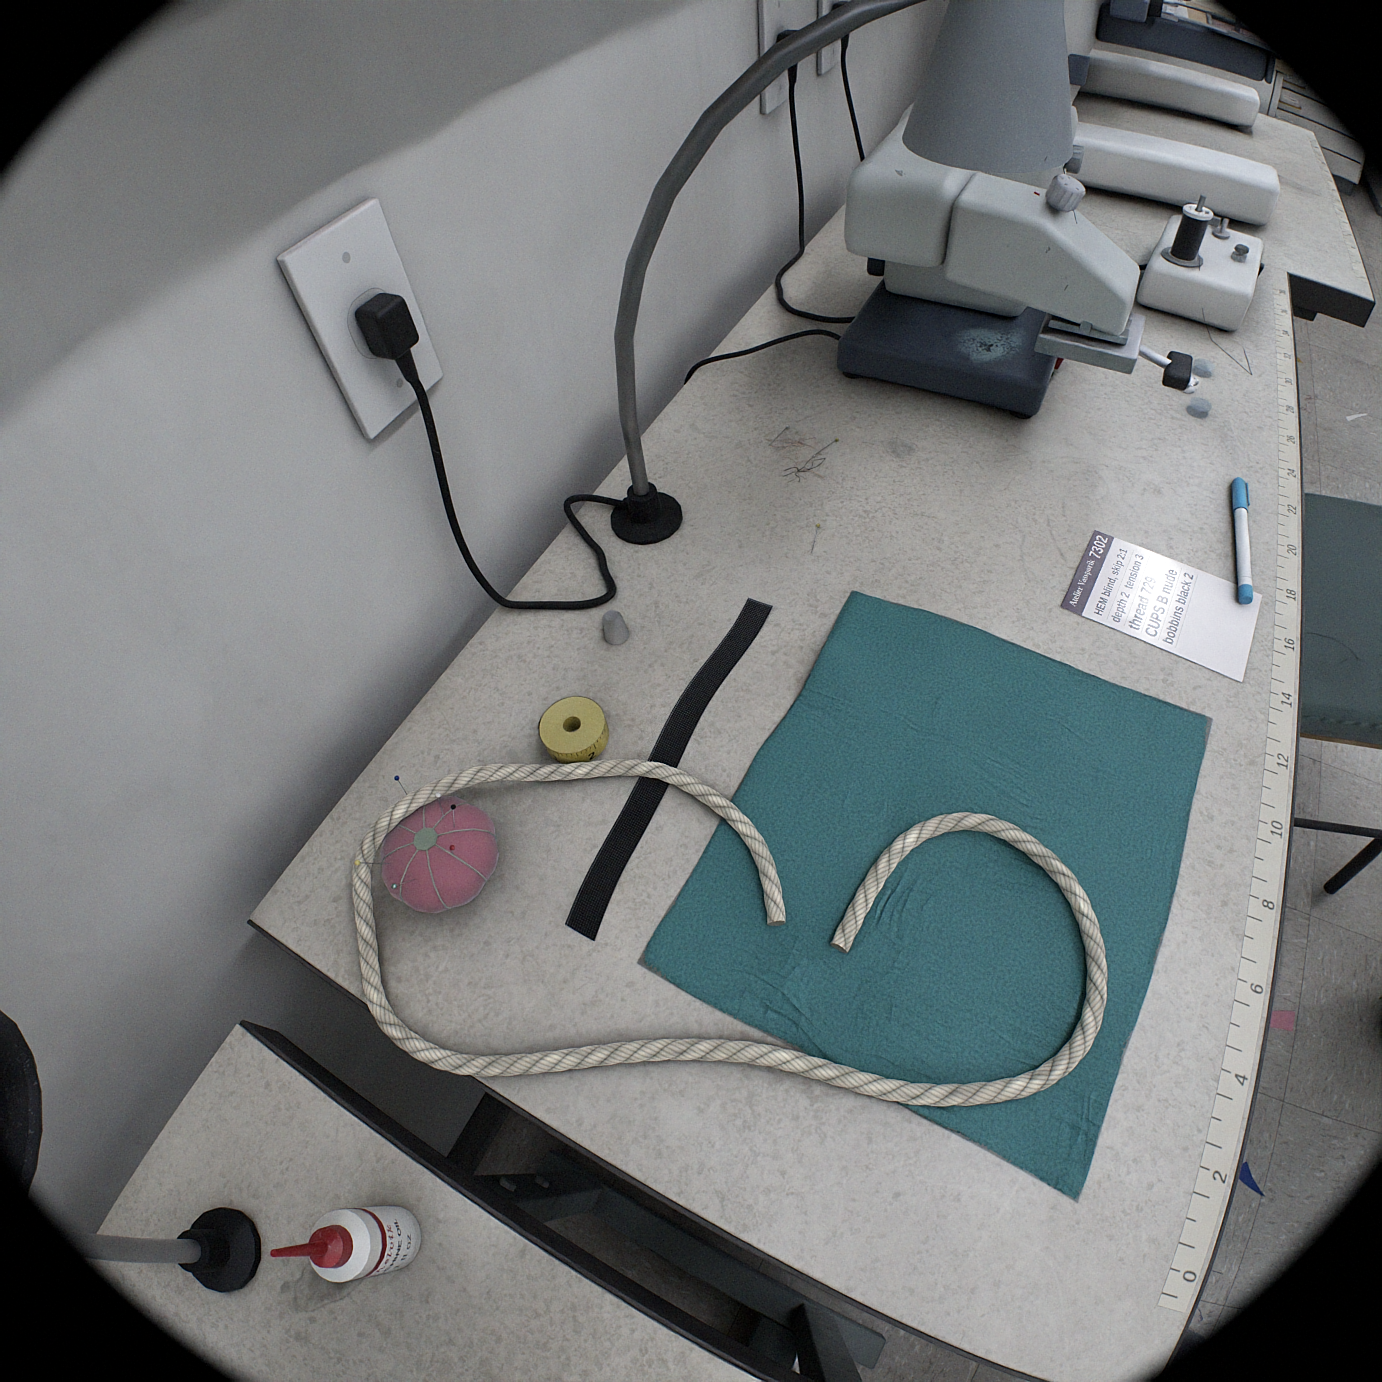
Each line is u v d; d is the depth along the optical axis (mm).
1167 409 632
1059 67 299
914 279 670
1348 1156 845
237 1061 382
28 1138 174
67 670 315
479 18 381
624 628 524
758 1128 348
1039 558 542
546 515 630
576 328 576
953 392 645
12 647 289
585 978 397
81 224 253
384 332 383
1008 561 543
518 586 571
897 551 558
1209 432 611
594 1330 301
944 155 332
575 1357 295
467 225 439
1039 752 450
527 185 470
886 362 655
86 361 278
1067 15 904
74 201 246
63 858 339
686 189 641
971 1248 308
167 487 332
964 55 302
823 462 624
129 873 378
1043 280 467
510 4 394
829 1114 348
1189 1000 359
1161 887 394
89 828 348
